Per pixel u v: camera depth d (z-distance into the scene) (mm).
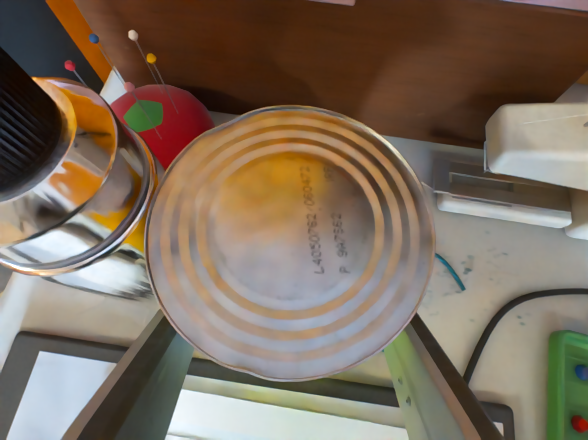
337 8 143
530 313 181
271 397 159
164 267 84
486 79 165
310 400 159
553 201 189
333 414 157
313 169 94
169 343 94
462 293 184
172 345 96
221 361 77
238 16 154
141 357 85
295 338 78
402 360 101
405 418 98
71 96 76
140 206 90
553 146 140
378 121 206
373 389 161
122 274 100
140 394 76
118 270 97
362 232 88
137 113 172
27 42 284
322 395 160
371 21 146
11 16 265
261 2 146
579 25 133
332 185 92
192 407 156
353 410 157
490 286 186
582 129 140
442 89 175
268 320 80
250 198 91
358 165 95
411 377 94
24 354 164
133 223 90
